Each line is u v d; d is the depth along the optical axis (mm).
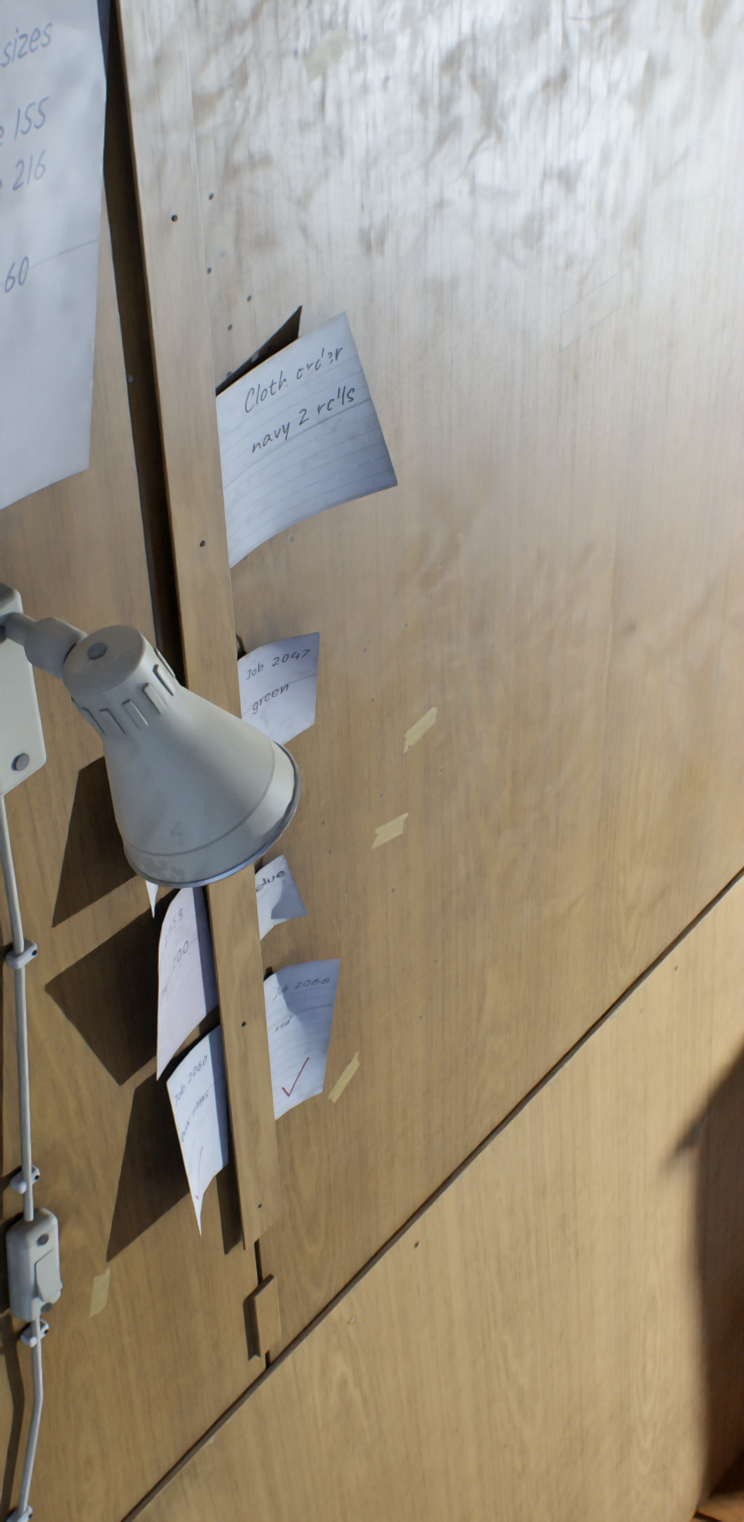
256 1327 1493
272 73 981
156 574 1066
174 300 980
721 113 1313
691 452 1471
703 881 1820
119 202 938
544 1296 1866
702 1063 1953
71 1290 1286
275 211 1023
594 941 1690
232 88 964
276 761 969
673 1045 1887
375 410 1111
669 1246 2054
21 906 1091
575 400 1318
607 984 1747
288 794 967
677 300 1367
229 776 946
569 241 1238
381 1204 1581
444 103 1091
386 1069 1495
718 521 1550
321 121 1022
